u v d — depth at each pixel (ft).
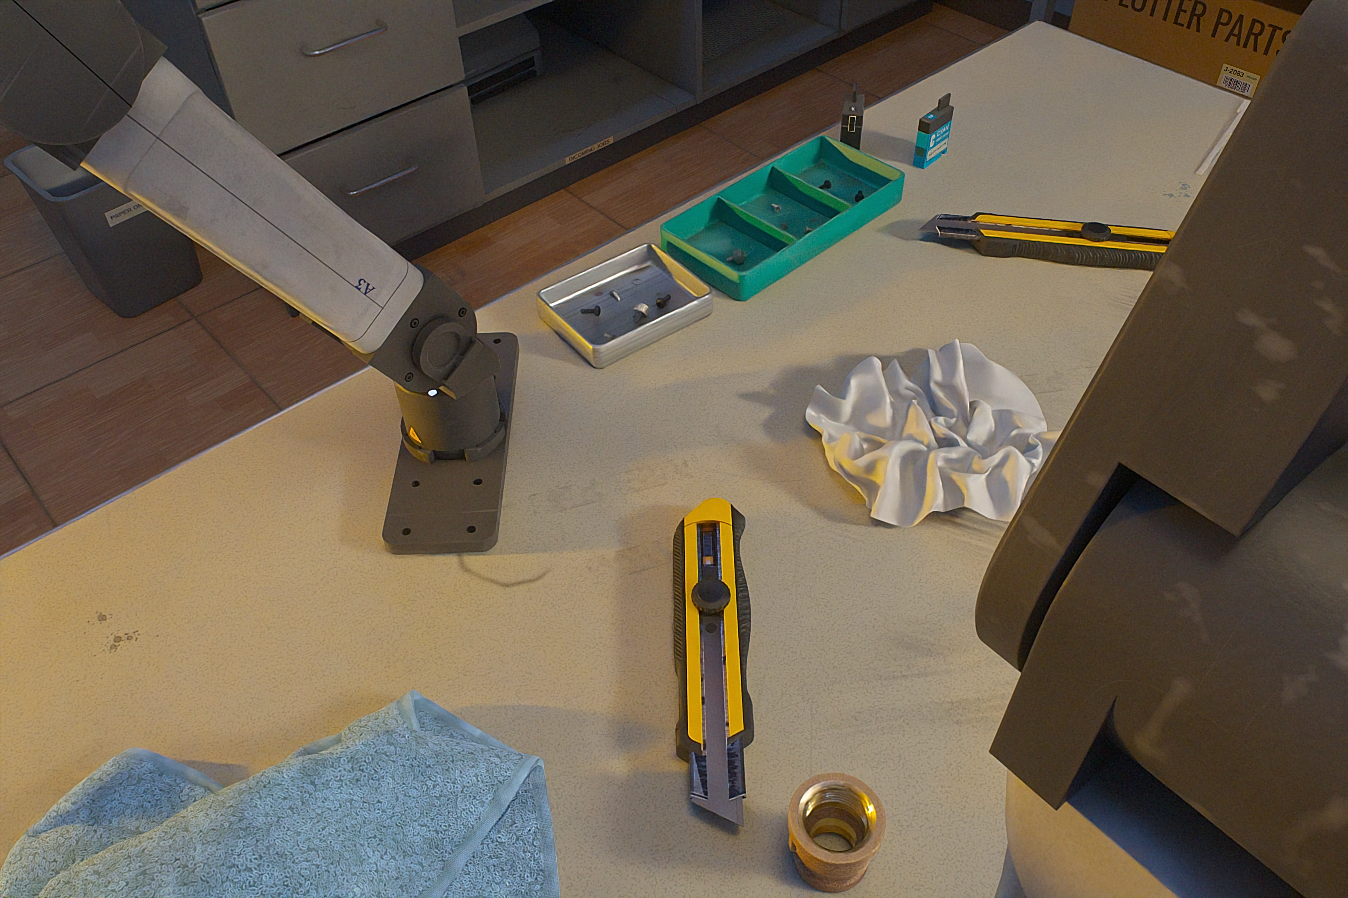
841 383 2.580
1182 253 0.499
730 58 8.638
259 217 1.723
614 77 8.467
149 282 6.994
